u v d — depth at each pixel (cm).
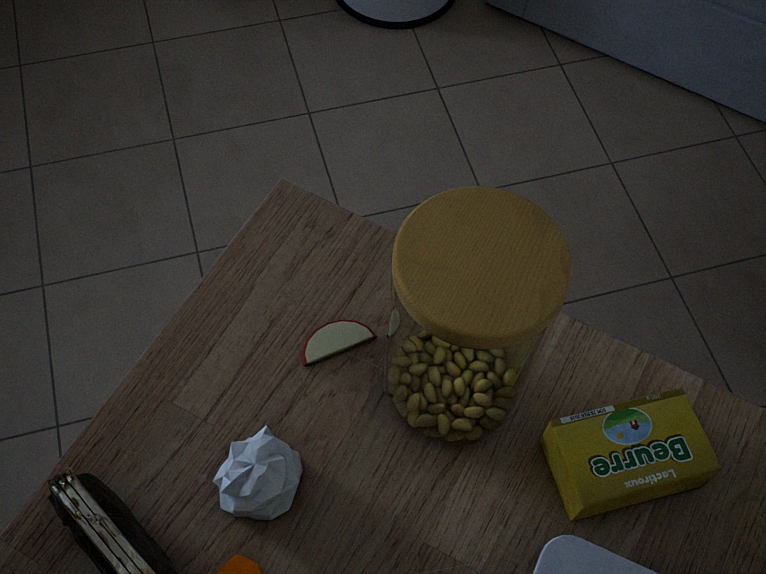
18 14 206.7
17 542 56.2
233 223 178.4
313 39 205.6
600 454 56.3
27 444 153.3
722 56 188.4
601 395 62.7
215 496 58.1
